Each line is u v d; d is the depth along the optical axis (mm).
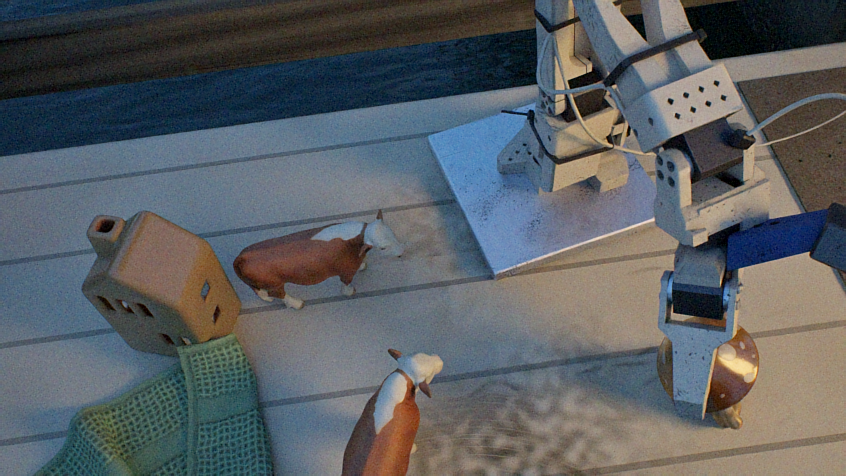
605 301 594
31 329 616
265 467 522
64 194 699
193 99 2382
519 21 907
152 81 2444
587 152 566
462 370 568
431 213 657
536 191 645
